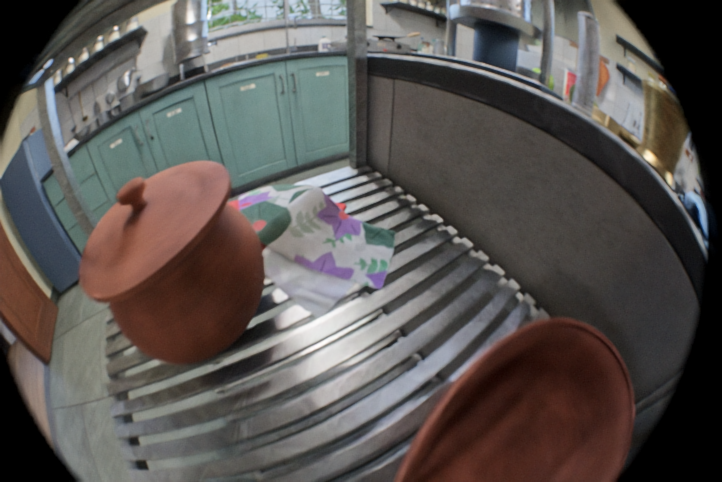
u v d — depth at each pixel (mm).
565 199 166
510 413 138
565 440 88
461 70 205
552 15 119
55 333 549
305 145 1537
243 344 211
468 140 251
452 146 277
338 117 1524
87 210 202
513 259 256
